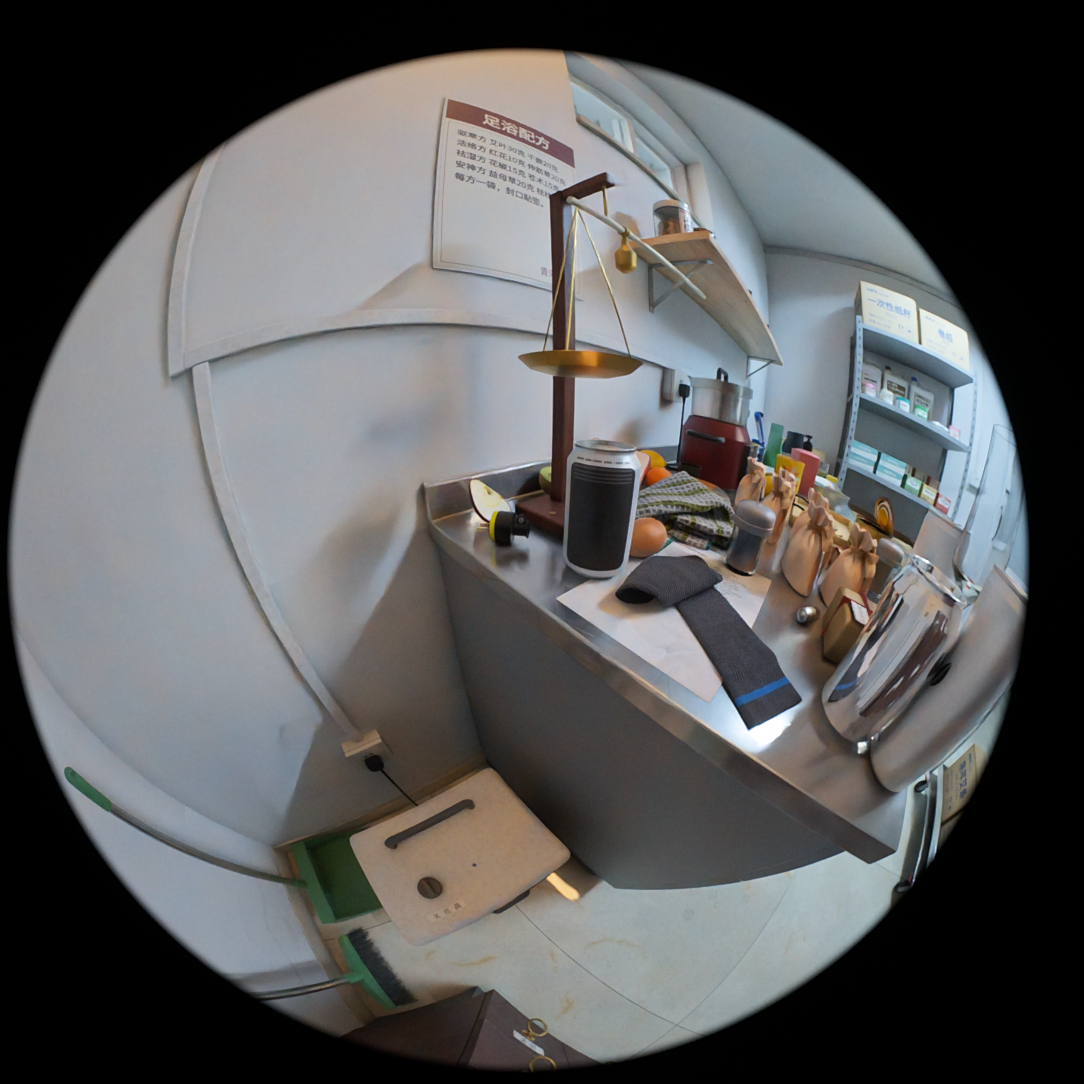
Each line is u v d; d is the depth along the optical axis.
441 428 0.371
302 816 0.454
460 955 0.289
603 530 0.251
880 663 0.081
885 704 0.072
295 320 0.188
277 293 0.164
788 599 0.240
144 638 0.176
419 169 0.144
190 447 0.176
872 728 0.078
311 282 0.181
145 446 0.132
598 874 0.462
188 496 0.193
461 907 0.224
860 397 0.723
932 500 0.498
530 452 0.480
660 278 0.471
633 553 0.303
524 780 0.560
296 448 0.266
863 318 0.476
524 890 0.257
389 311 0.245
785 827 0.099
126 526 0.137
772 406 1.460
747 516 0.253
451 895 0.241
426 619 0.487
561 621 0.237
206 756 0.264
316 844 0.493
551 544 0.346
